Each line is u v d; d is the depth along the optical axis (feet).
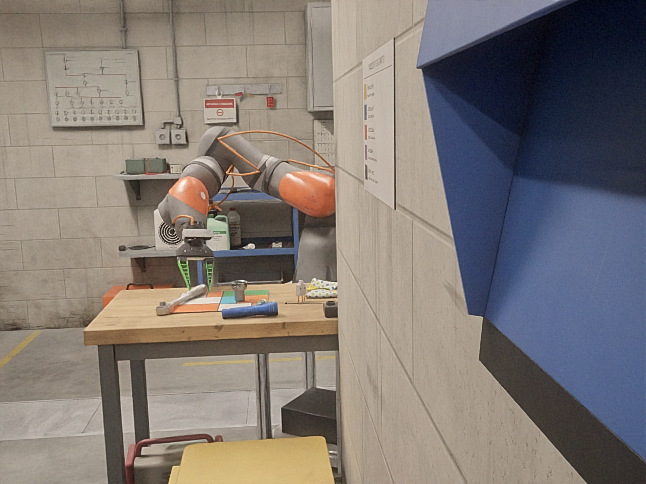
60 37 14.512
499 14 0.763
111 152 14.962
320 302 6.652
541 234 1.081
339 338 5.970
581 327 0.907
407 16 2.568
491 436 1.720
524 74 1.217
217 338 6.017
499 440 1.659
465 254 1.262
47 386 12.064
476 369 1.828
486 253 1.264
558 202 1.037
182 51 14.713
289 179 8.205
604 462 0.812
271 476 5.329
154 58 14.700
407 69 2.600
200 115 14.955
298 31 14.801
